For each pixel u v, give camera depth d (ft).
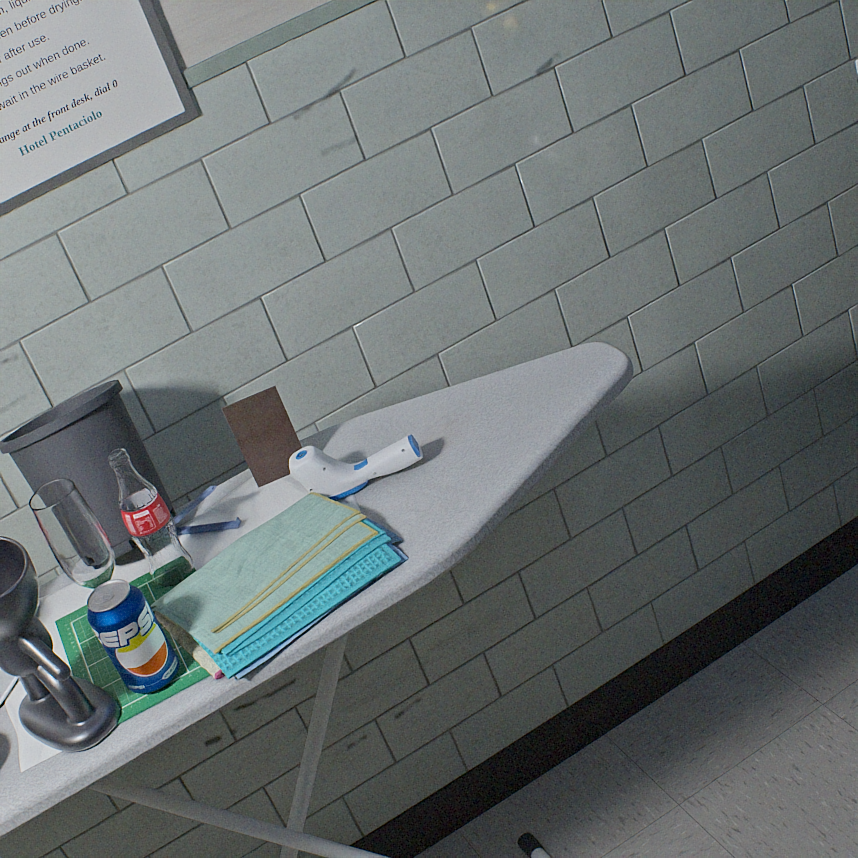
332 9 5.875
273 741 7.091
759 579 8.256
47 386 5.912
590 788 7.819
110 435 5.491
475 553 7.240
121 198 5.778
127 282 5.918
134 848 6.943
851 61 7.221
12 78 5.374
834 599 8.419
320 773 7.299
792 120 7.179
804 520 8.254
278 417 5.738
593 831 7.558
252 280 6.164
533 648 7.648
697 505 7.820
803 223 7.452
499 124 6.434
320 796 7.354
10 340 5.769
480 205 6.539
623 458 7.459
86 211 5.724
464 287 6.657
